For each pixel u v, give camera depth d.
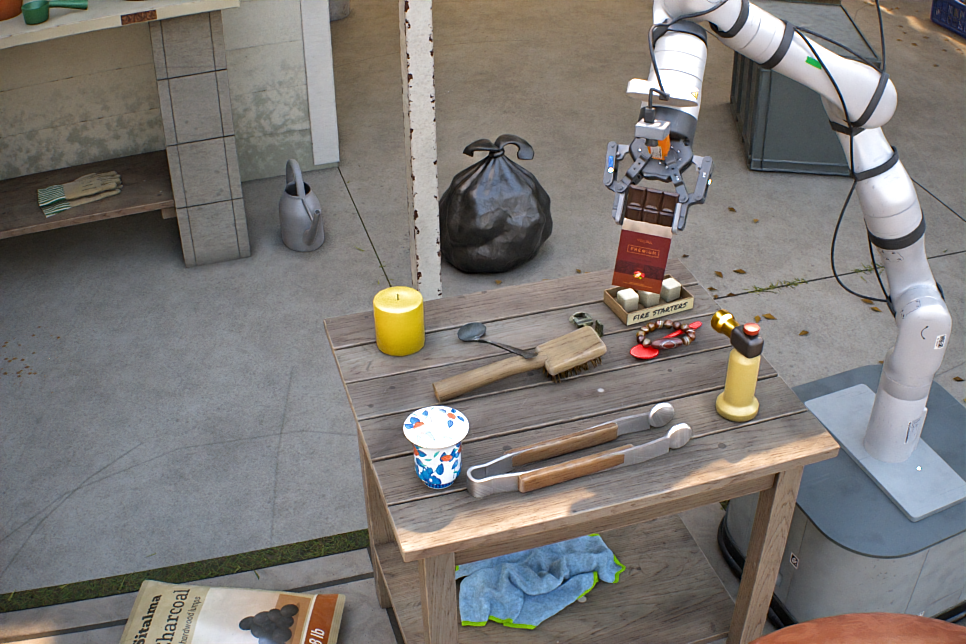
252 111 3.325
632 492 1.346
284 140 3.416
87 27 2.455
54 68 3.033
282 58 3.261
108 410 2.465
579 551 1.843
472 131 3.733
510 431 1.449
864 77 1.446
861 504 1.761
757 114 3.362
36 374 2.582
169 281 2.941
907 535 1.694
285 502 2.215
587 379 1.541
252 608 1.868
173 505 2.202
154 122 3.240
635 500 1.337
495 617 1.727
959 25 4.760
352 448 2.359
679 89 1.300
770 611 1.920
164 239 3.138
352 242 3.103
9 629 1.893
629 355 1.589
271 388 2.538
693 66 1.349
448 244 2.926
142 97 3.180
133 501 2.209
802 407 1.482
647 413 1.435
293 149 3.441
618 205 1.369
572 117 3.831
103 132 3.201
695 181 3.412
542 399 1.504
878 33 4.729
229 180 2.897
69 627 1.911
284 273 2.967
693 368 1.559
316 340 2.700
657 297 1.681
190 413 2.458
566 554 1.799
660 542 1.873
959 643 0.858
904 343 1.693
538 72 4.203
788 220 3.202
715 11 1.349
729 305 2.817
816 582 1.769
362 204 3.294
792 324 2.742
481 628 1.716
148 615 1.861
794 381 2.542
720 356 1.583
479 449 1.419
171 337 2.715
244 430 2.409
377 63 4.310
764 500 1.505
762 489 1.469
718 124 3.790
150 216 3.260
